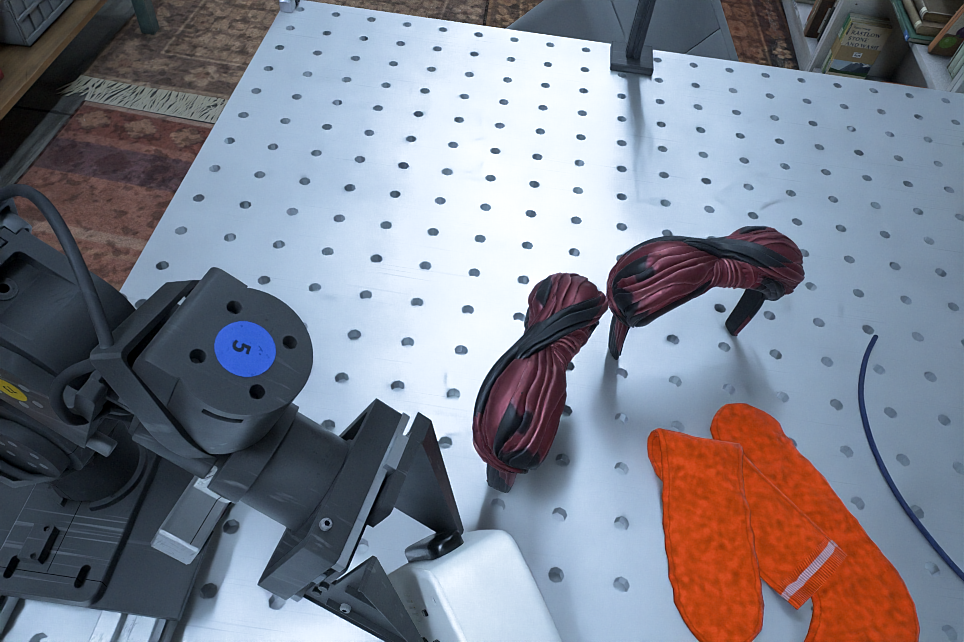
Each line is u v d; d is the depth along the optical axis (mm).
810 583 567
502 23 2602
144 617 485
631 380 685
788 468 632
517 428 500
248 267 731
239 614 529
